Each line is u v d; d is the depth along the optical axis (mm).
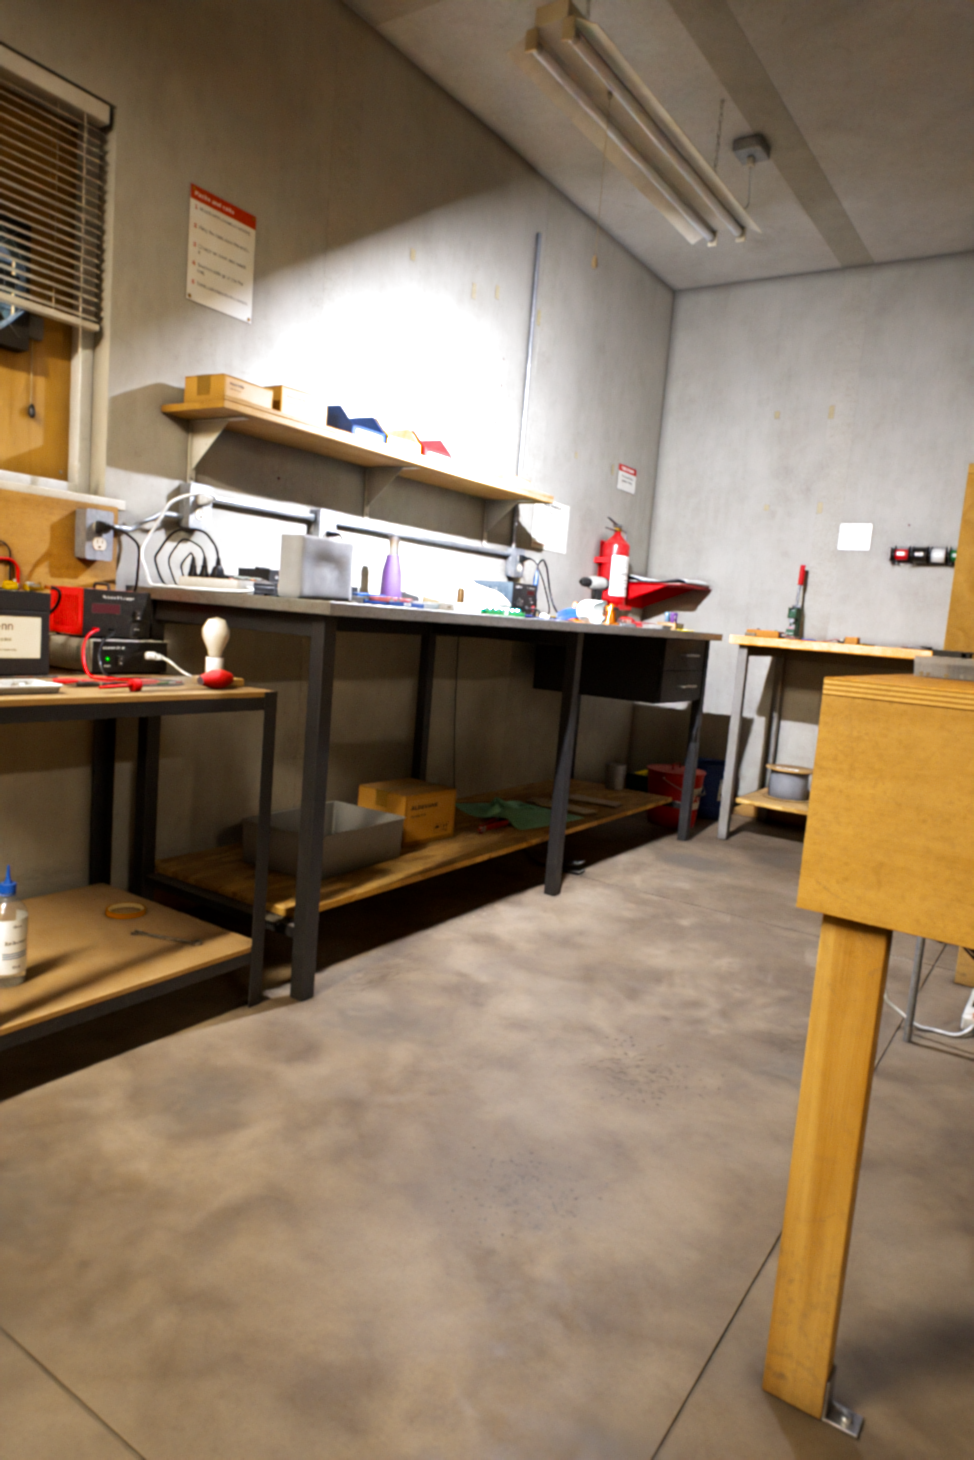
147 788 2357
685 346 4705
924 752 953
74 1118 1554
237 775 2719
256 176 2492
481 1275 1263
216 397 2281
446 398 3295
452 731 3600
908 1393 1121
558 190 3709
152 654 2078
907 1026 2121
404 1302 1202
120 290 2211
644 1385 1101
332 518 2835
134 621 2118
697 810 4502
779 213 3761
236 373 2524
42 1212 1316
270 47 2474
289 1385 1061
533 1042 1971
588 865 3452
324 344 2776
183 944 1989
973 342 3987
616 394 4345
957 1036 2171
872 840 986
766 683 4564
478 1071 1826
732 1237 1385
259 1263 1251
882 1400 1108
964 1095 1891
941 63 2719
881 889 984
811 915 3051
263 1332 1134
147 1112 1589
